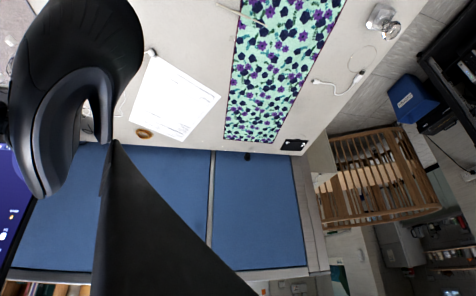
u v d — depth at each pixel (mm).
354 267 2377
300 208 757
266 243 667
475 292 2446
